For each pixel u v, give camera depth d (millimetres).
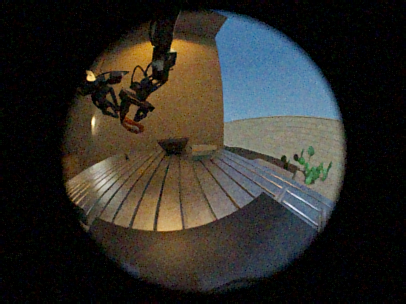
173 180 218
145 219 77
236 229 60
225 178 230
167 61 77
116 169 219
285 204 82
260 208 83
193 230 64
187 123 833
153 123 696
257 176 218
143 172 249
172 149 496
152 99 607
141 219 73
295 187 108
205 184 205
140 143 692
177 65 538
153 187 172
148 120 664
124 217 58
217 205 131
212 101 853
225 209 119
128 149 641
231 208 119
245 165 317
